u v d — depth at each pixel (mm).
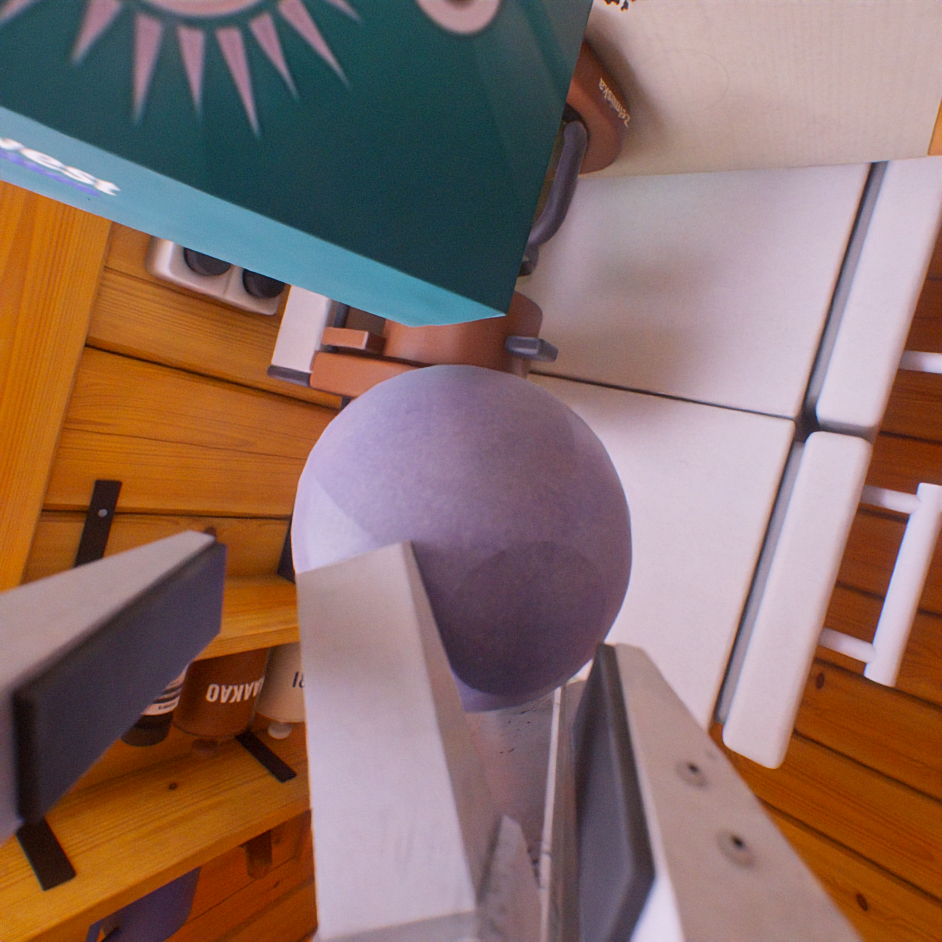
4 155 96
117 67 82
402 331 461
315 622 65
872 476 1144
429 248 108
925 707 1056
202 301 599
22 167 100
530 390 89
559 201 421
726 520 539
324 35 94
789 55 398
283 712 676
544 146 116
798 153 498
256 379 673
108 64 81
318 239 99
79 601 53
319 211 97
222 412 648
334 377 479
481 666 72
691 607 546
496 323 451
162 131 85
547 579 71
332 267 113
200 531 660
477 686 74
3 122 82
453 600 70
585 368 643
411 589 64
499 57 109
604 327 636
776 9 366
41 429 494
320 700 62
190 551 65
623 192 645
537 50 112
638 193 634
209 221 103
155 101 84
